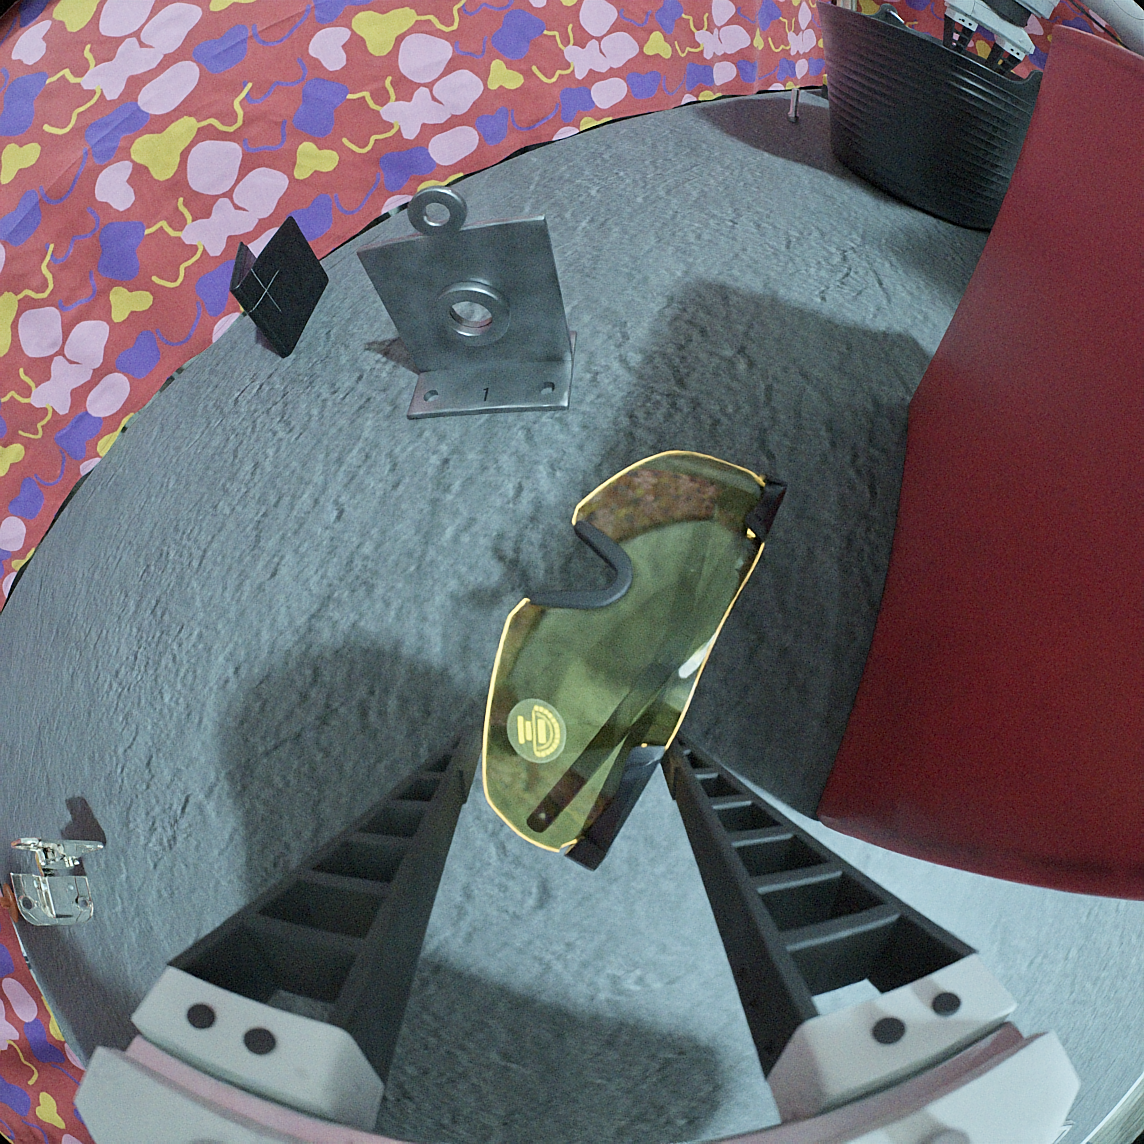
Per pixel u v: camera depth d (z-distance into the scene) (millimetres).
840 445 272
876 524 252
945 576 159
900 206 371
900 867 187
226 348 406
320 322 385
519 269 243
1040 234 94
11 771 269
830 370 293
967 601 135
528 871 214
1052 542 91
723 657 240
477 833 224
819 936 52
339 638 270
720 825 86
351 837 80
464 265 240
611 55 401
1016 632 100
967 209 323
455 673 254
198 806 242
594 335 326
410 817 93
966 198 309
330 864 73
